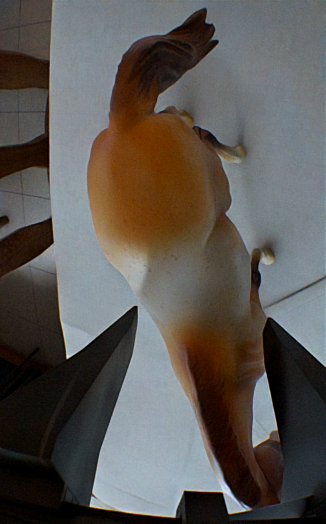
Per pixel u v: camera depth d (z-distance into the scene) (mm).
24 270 1471
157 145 107
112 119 111
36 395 80
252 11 167
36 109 1105
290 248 221
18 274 1501
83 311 323
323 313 229
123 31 200
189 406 324
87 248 289
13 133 1187
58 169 267
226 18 174
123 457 422
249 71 184
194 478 383
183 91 205
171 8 182
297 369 102
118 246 116
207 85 197
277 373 118
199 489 393
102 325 321
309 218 208
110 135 113
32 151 554
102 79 221
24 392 81
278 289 237
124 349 119
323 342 239
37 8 932
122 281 289
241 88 191
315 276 222
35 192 1261
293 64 172
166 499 440
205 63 192
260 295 245
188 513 64
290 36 165
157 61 119
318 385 91
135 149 108
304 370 99
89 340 338
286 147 196
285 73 176
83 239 287
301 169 198
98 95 227
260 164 207
